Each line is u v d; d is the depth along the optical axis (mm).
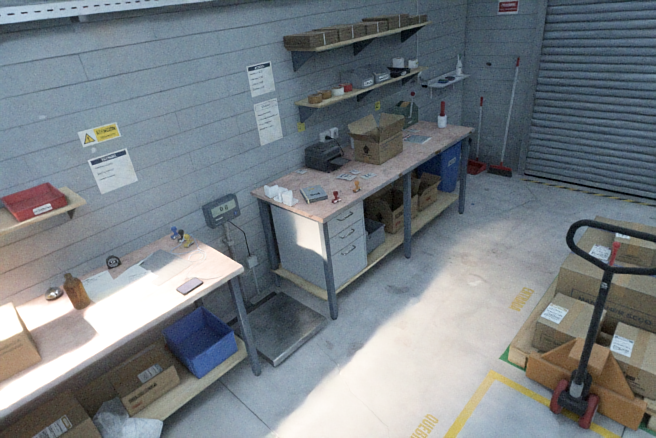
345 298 3191
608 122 3980
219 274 2171
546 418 2177
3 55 1813
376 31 3107
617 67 3754
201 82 2512
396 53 3813
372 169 3122
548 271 3221
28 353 1705
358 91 3162
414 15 3554
